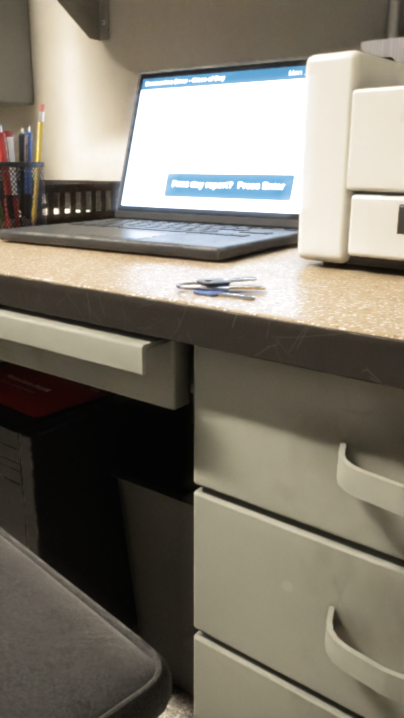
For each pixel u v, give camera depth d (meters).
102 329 0.525
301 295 0.485
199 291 0.487
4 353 0.647
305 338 0.403
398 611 0.435
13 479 0.981
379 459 0.418
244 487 0.494
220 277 0.562
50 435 0.961
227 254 0.653
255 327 0.424
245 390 0.472
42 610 0.563
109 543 1.114
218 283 0.498
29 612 0.562
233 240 0.698
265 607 0.508
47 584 0.602
